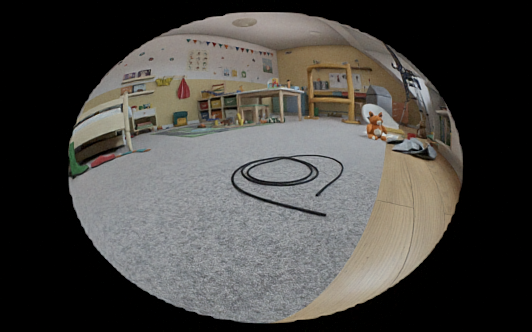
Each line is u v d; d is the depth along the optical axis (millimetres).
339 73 3201
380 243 166
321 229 218
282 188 348
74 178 397
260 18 1369
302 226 228
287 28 1977
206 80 2700
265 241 201
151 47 1327
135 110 1815
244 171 448
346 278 122
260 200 305
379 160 502
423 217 187
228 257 172
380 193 297
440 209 183
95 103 1171
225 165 500
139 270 114
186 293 100
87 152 715
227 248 188
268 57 3660
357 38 1452
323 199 297
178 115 2384
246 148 699
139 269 116
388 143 785
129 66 1314
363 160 506
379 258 139
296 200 300
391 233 179
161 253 163
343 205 272
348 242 183
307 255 171
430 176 341
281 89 1623
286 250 183
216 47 2434
